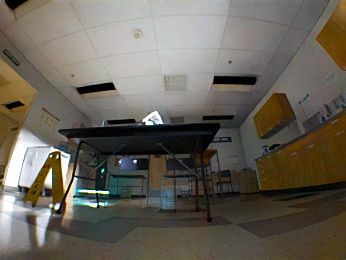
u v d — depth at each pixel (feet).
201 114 14.654
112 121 15.763
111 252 1.237
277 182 7.731
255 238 1.490
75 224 2.132
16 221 1.455
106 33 6.240
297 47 6.631
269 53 7.418
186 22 6.029
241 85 10.761
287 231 1.471
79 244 1.304
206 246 1.452
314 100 6.296
